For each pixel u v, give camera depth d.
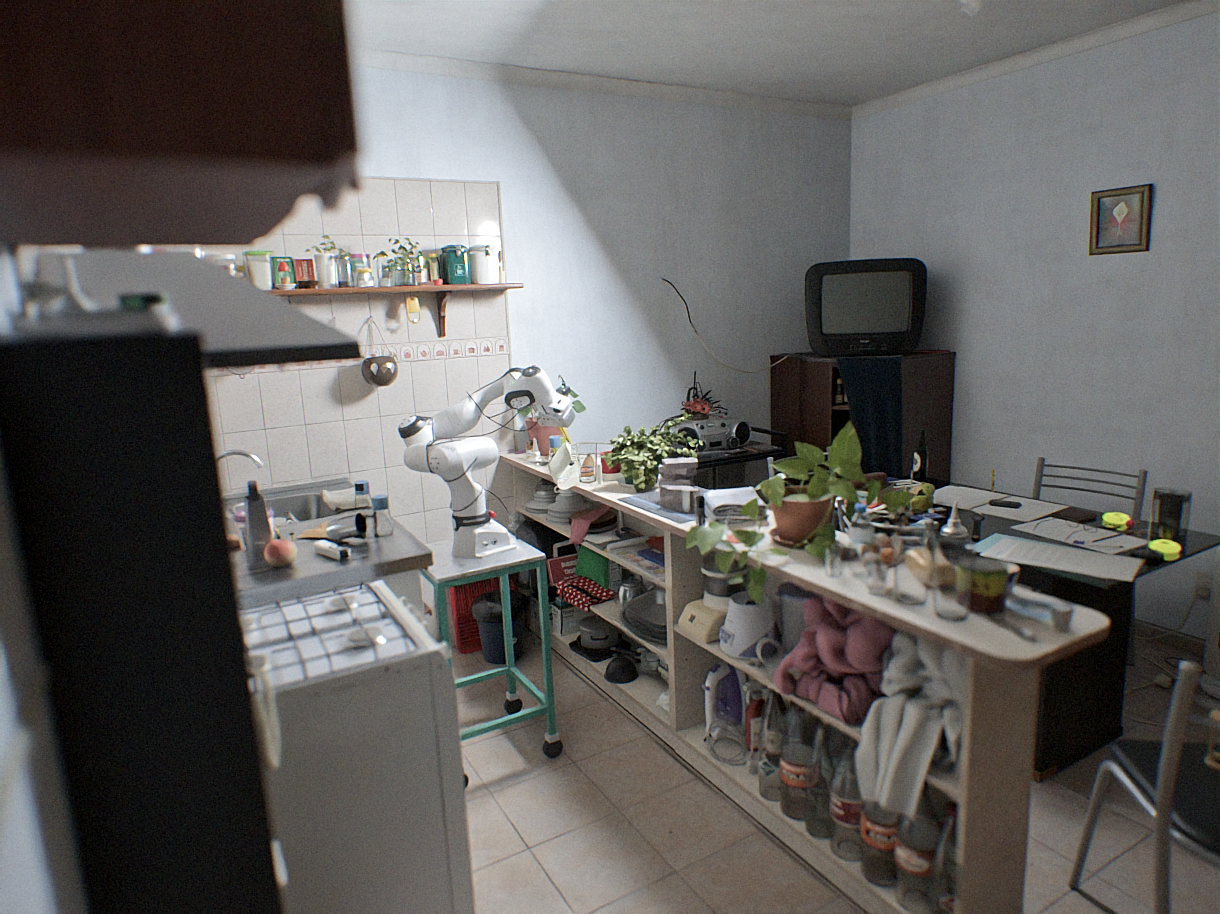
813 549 1.957
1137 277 3.233
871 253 4.413
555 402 2.798
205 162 0.589
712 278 4.079
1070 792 2.385
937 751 1.723
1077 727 2.511
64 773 0.894
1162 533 2.375
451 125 3.282
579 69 3.422
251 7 0.589
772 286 4.293
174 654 0.935
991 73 3.654
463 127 3.309
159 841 0.956
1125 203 3.220
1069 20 3.072
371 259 3.194
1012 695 1.666
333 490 3.113
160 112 0.570
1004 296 3.753
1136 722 2.746
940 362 3.966
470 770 2.639
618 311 3.821
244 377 2.946
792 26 2.998
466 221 3.372
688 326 4.045
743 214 4.122
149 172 0.609
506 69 3.337
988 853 1.707
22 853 0.691
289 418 3.121
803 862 2.141
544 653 2.608
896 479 3.355
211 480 0.928
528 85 3.427
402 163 3.203
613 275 3.778
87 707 0.896
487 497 3.607
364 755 1.603
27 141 0.534
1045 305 3.585
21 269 1.092
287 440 3.129
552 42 3.057
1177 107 3.030
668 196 3.872
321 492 3.026
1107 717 2.604
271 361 1.364
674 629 2.572
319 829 1.577
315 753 1.551
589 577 3.293
